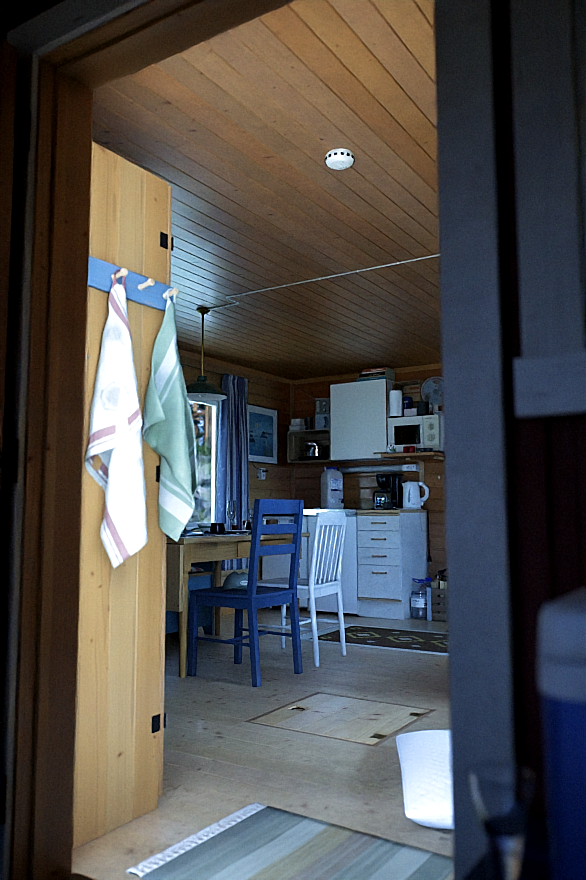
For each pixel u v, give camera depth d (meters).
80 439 1.882
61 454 1.828
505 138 1.179
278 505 3.909
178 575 3.872
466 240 1.169
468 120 1.185
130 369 2.057
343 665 4.223
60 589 1.803
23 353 1.759
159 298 2.292
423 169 2.835
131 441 2.015
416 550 6.274
